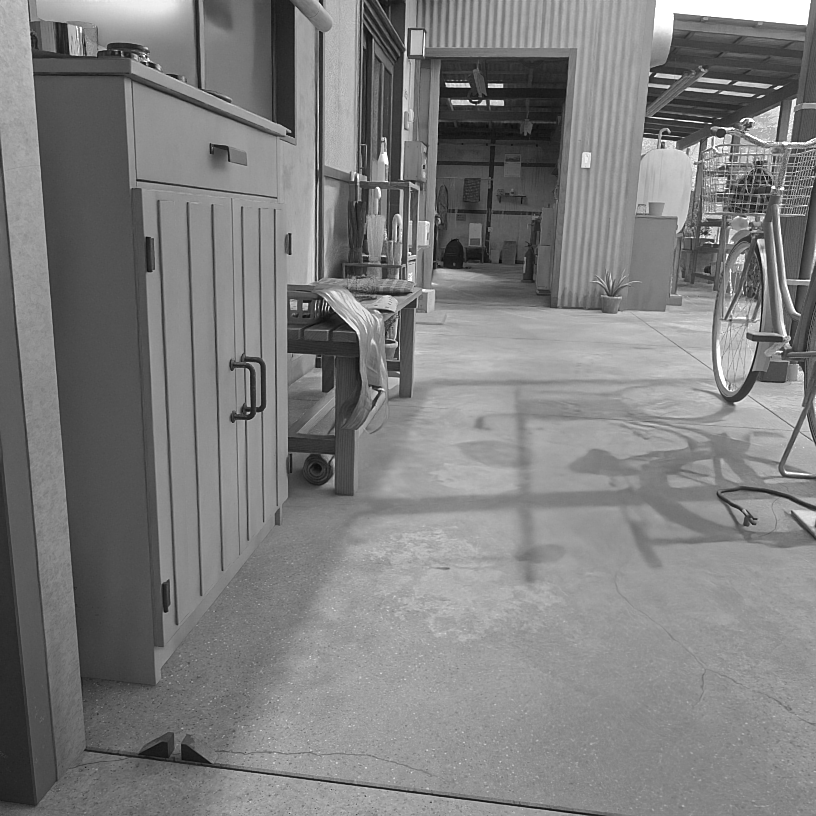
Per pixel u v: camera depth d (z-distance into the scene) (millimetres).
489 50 6025
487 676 1129
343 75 3590
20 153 751
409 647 1199
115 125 903
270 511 1519
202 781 899
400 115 5618
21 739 832
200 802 867
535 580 1442
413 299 2684
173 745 948
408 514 1750
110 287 951
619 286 6100
